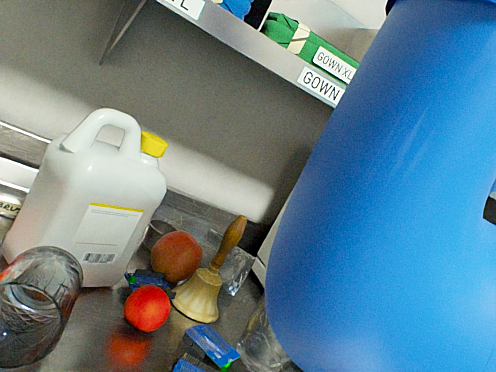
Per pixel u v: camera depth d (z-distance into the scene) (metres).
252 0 0.598
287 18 0.618
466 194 0.120
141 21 0.783
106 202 0.544
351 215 0.127
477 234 0.133
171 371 0.531
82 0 0.746
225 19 0.568
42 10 0.734
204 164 0.912
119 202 0.555
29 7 0.728
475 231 0.131
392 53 0.131
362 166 0.127
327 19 0.876
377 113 0.128
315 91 0.642
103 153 0.536
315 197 0.141
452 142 0.115
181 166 0.898
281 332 0.153
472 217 0.126
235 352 0.615
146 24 0.787
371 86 0.134
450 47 0.115
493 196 0.827
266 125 0.926
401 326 0.127
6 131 0.753
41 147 0.778
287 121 0.938
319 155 0.149
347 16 0.887
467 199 0.121
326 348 0.138
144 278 0.669
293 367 0.681
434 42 0.119
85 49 0.771
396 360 0.131
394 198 0.120
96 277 0.590
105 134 0.829
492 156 0.119
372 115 0.129
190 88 0.849
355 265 0.127
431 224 0.120
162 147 0.595
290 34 0.625
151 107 0.838
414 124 0.118
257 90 0.893
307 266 0.138
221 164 0.924
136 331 0.566
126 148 0.572
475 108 0.113
